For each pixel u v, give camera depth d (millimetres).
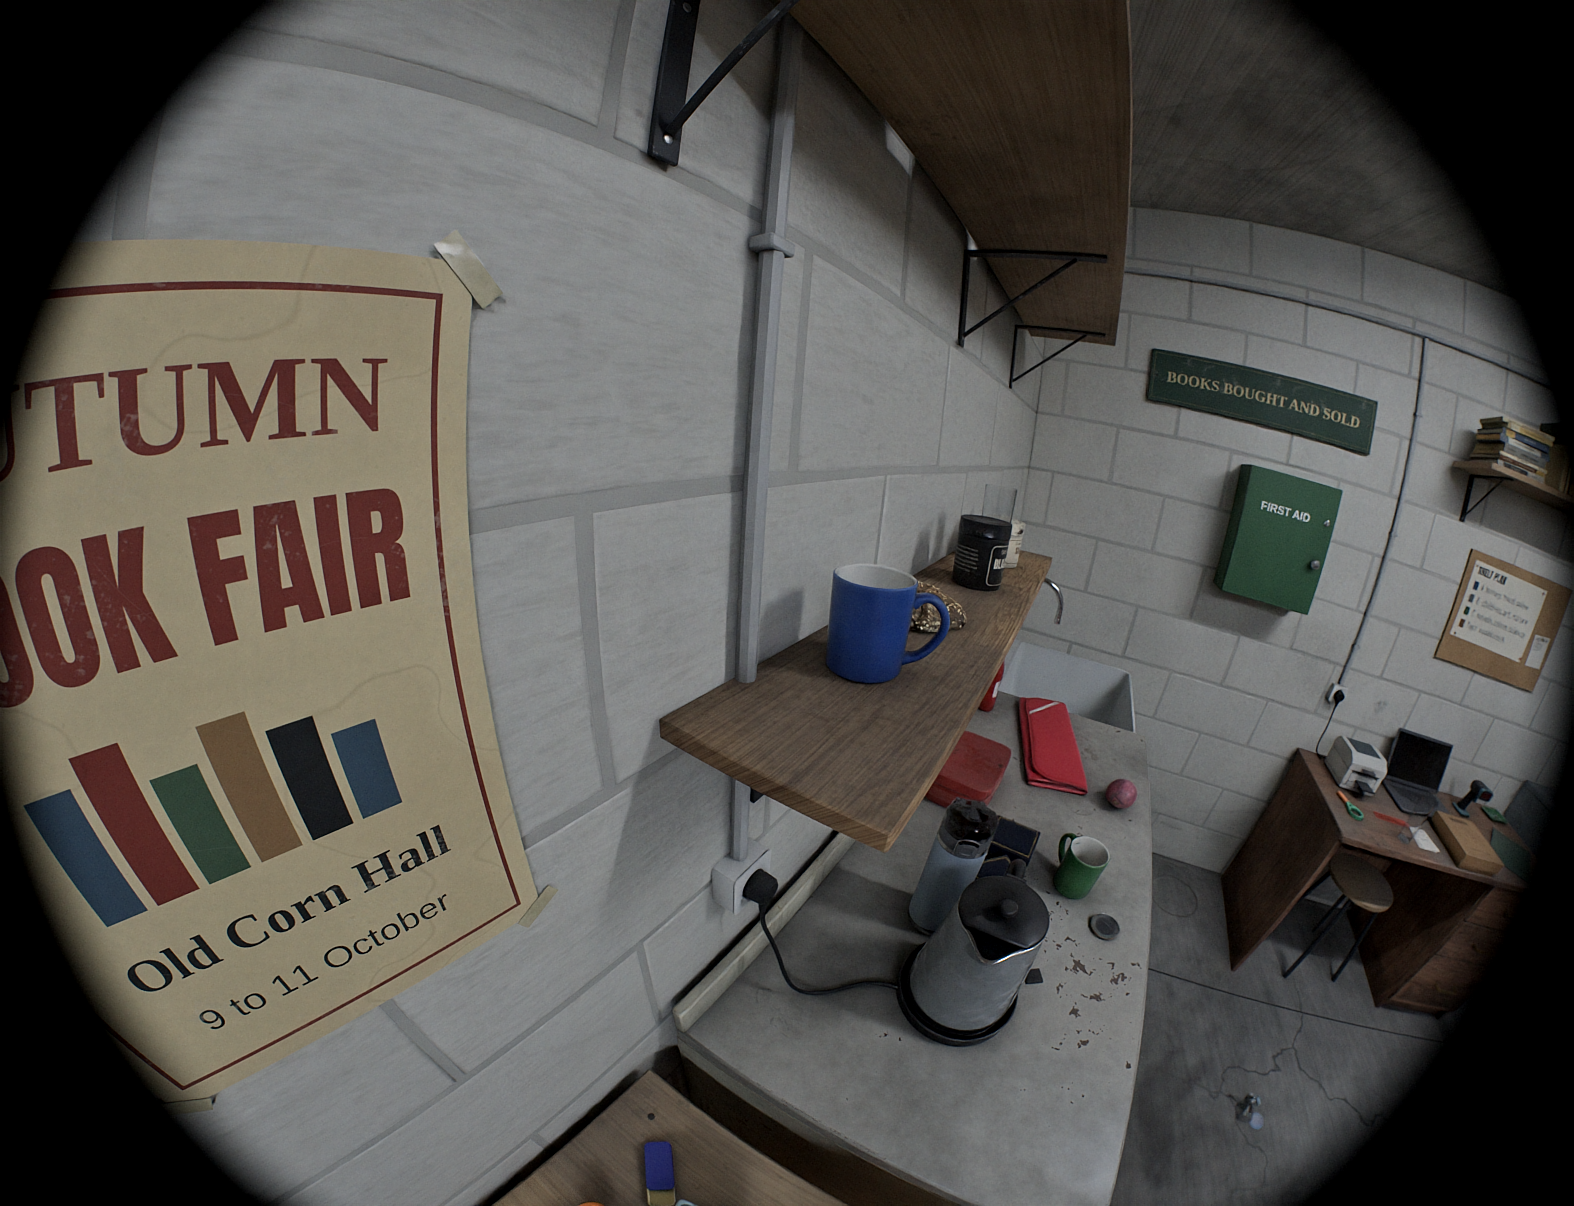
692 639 400
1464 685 876
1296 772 1318
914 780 331
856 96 360
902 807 305
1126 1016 499
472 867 259
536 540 262
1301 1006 930
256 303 109
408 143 129
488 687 256
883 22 225
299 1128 139
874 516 638
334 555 167
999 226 578
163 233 69
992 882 545
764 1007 561
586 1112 424
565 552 281
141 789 100
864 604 430
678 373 312
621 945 414
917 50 253
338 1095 170
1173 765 1715
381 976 205
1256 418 1244
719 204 287
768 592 475
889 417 604
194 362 97
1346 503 1115
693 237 281
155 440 93
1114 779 1054
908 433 669
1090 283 710
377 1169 183
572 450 264
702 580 392
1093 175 379
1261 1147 559
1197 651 1582
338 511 165
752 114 275
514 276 200
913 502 749
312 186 108
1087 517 1733
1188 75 563
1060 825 916
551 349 232
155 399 89
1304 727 1346
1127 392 1515
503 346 210
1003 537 734
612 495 300
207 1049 103
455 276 173
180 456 103
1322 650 1265
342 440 158
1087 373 1581
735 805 502
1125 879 758
